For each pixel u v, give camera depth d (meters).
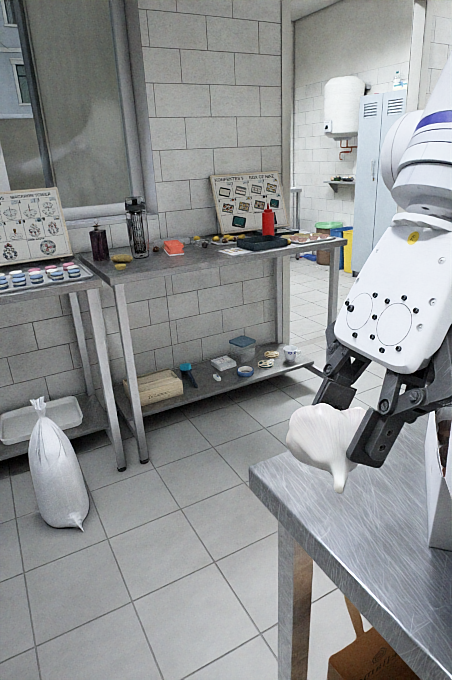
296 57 5.476
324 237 2.181
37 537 1.668
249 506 1.774
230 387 2.378
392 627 0.408
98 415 2.165
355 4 4.518
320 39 5.058
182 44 2.075
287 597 0.674
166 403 2.243
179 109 2.168
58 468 1.588
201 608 1.374
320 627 1.298
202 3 2.057
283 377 2.787
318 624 1.307
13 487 1.938
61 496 1.623
